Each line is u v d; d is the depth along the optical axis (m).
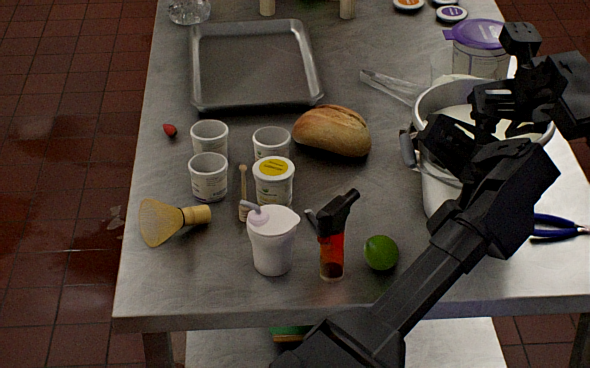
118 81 3.660
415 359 2.206
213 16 2.199
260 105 1.843
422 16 2.190
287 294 1.434
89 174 3.160
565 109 1.150
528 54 1.292
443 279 0.947
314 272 1.474
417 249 1.516
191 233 1.554
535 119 1.297
